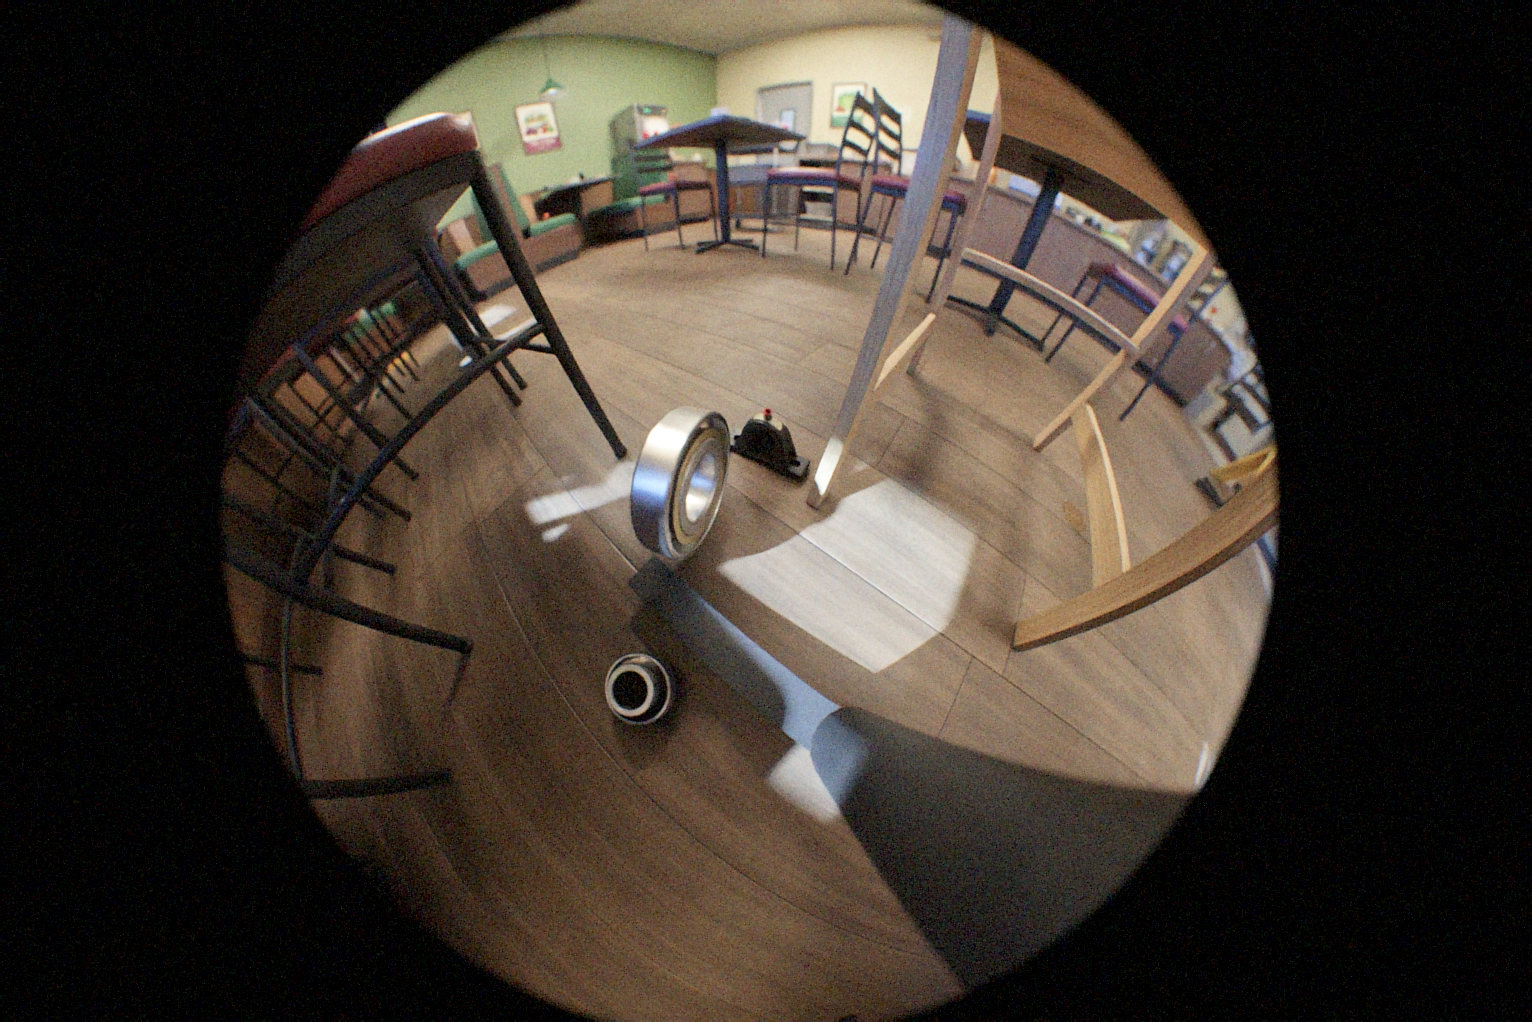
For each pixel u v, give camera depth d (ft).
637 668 0.759
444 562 1.089
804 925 0.381
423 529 1.200
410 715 0.645
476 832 0.448
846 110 4.952
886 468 1.377
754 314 2.452
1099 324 0.668
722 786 0.688
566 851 0.499
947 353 2.168
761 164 4.919
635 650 0.934
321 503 1.374
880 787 0.278
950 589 1.026
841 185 2.632
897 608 1.001
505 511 1.266
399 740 0.560
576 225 7.417
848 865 0.510
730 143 3.246
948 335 2.433
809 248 4.917
